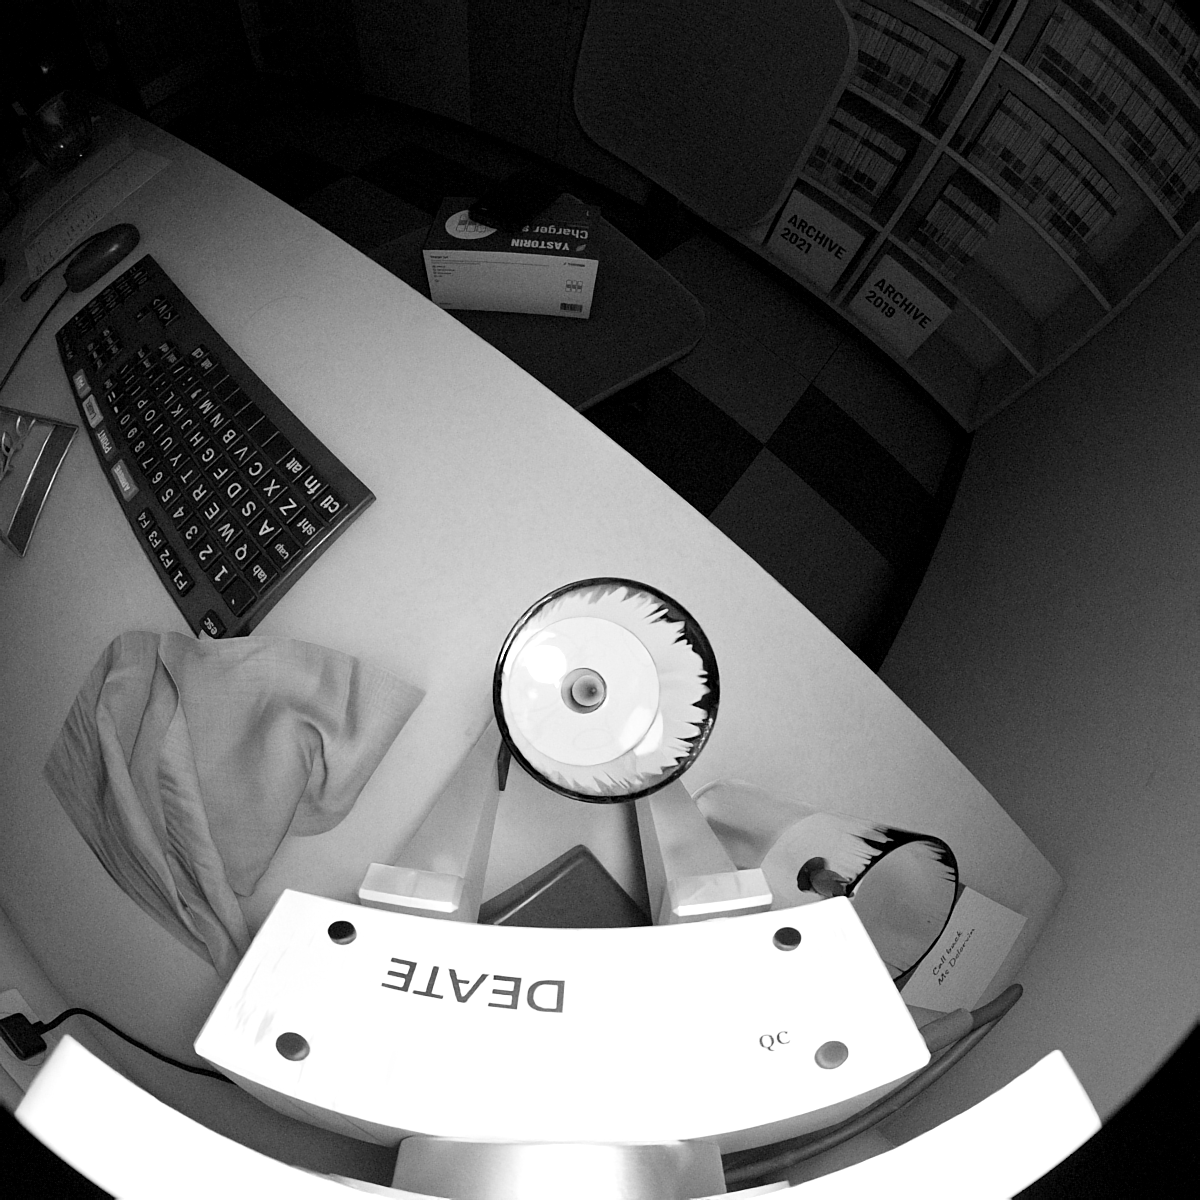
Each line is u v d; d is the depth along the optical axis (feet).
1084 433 1.969
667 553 0.933
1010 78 1.639
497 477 0.959
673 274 4.494
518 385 1.034
